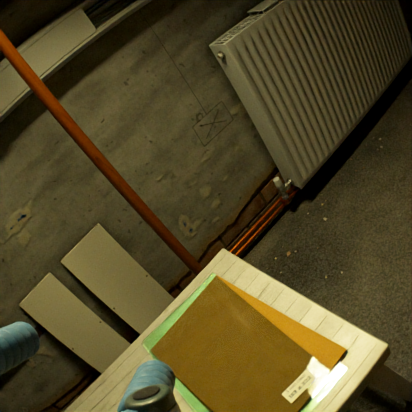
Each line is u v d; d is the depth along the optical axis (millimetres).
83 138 757
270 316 590
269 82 1126
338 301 1088
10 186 913
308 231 1346
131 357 682
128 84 1010
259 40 1060
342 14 1216
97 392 656
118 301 1121
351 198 1341
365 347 476
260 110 1145
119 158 1063
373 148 1452
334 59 1259
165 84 1069
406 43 1489
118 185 813
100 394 649
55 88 904
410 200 1185
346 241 1226
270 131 1199
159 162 1136
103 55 945
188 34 1055
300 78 1195
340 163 1497
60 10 839
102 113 996
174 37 1036
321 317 550
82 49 882
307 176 1339
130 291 1133
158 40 1013
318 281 1178
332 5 1178
